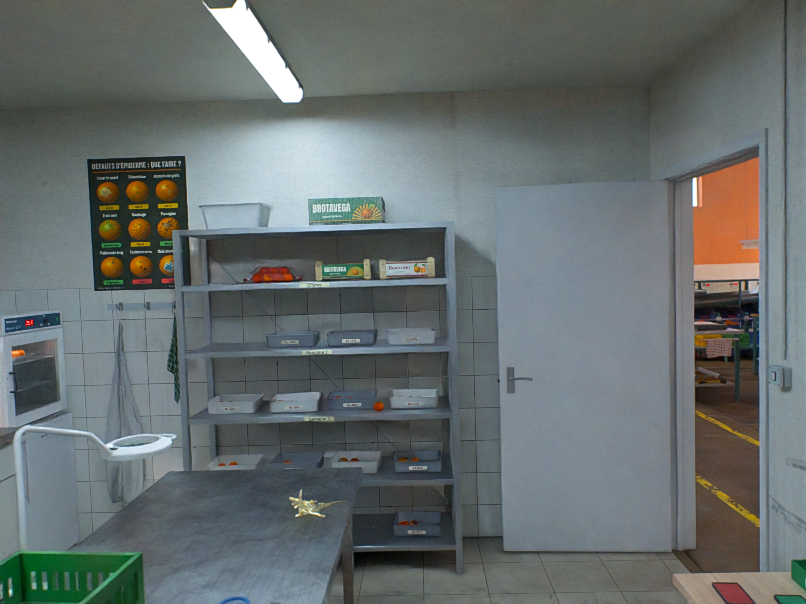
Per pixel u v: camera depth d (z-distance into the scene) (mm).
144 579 1523
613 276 3436
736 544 3574
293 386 3765
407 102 3667
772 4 2371
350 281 3268
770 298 2442
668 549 3488
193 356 3308
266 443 3787
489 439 3752
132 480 3738
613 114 3642
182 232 3277
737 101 2648
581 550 3526
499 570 3349
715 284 12766
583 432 3492
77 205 3745
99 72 3128
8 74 3117
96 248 3750
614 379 3464
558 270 3457
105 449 1688
